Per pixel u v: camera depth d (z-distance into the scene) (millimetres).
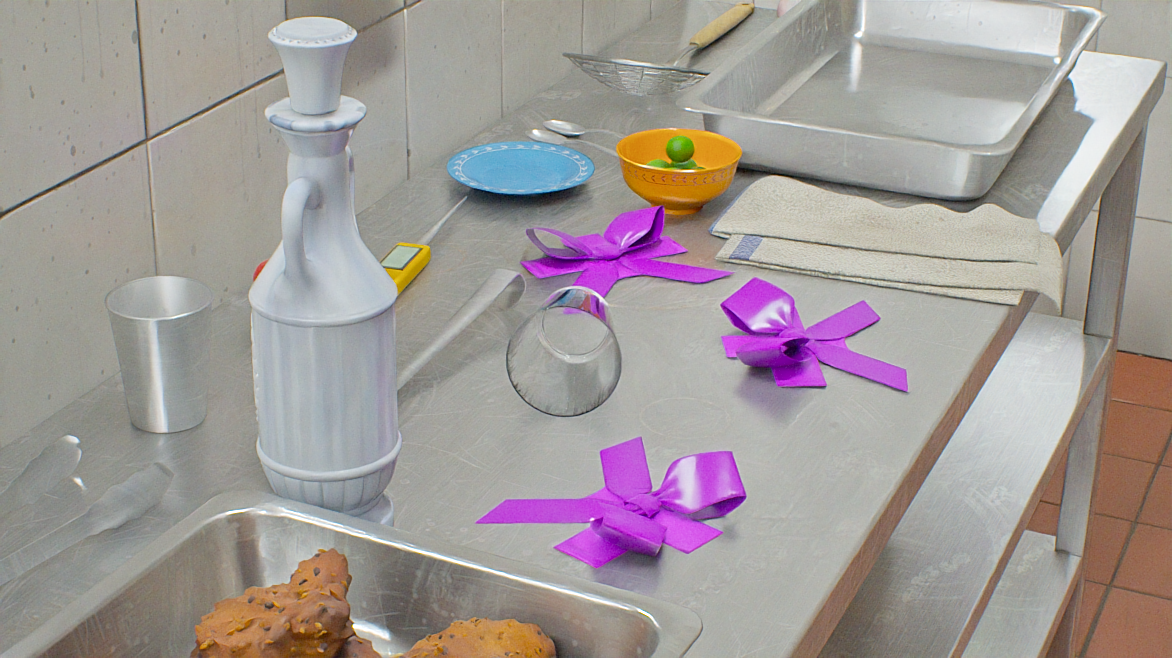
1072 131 2102
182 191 1605
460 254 1779
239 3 1630
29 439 1457
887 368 1581
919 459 1466
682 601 1277
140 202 1556
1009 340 1715
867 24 2376
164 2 1536
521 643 1141
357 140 1850
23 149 1415
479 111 2073
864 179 1927
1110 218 2379
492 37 2069
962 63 2306
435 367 1574
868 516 1377
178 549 1203
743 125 1948
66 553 1316
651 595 1282
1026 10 2303
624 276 1736
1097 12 2270
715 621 1257
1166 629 2817
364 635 1229
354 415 1269
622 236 1783
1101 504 3130
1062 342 2421
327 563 1161
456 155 1962
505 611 1186
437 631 1210
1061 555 2562
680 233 1831
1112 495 3157
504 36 2094
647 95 2151
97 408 1502
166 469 1371
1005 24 2316
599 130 2047
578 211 1876
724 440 1473
